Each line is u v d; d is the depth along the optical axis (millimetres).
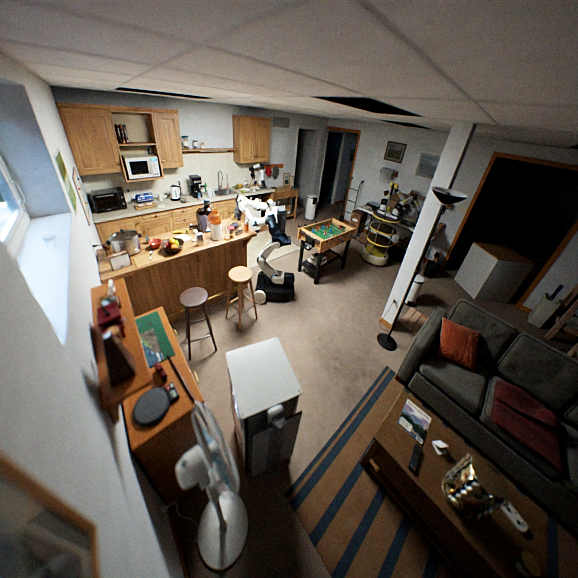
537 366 1928
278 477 1741
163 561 950
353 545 1460
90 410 731
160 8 469
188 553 1373
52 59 1048
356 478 1766
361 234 5925
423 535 1516
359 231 5917
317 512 1586
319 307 3435
